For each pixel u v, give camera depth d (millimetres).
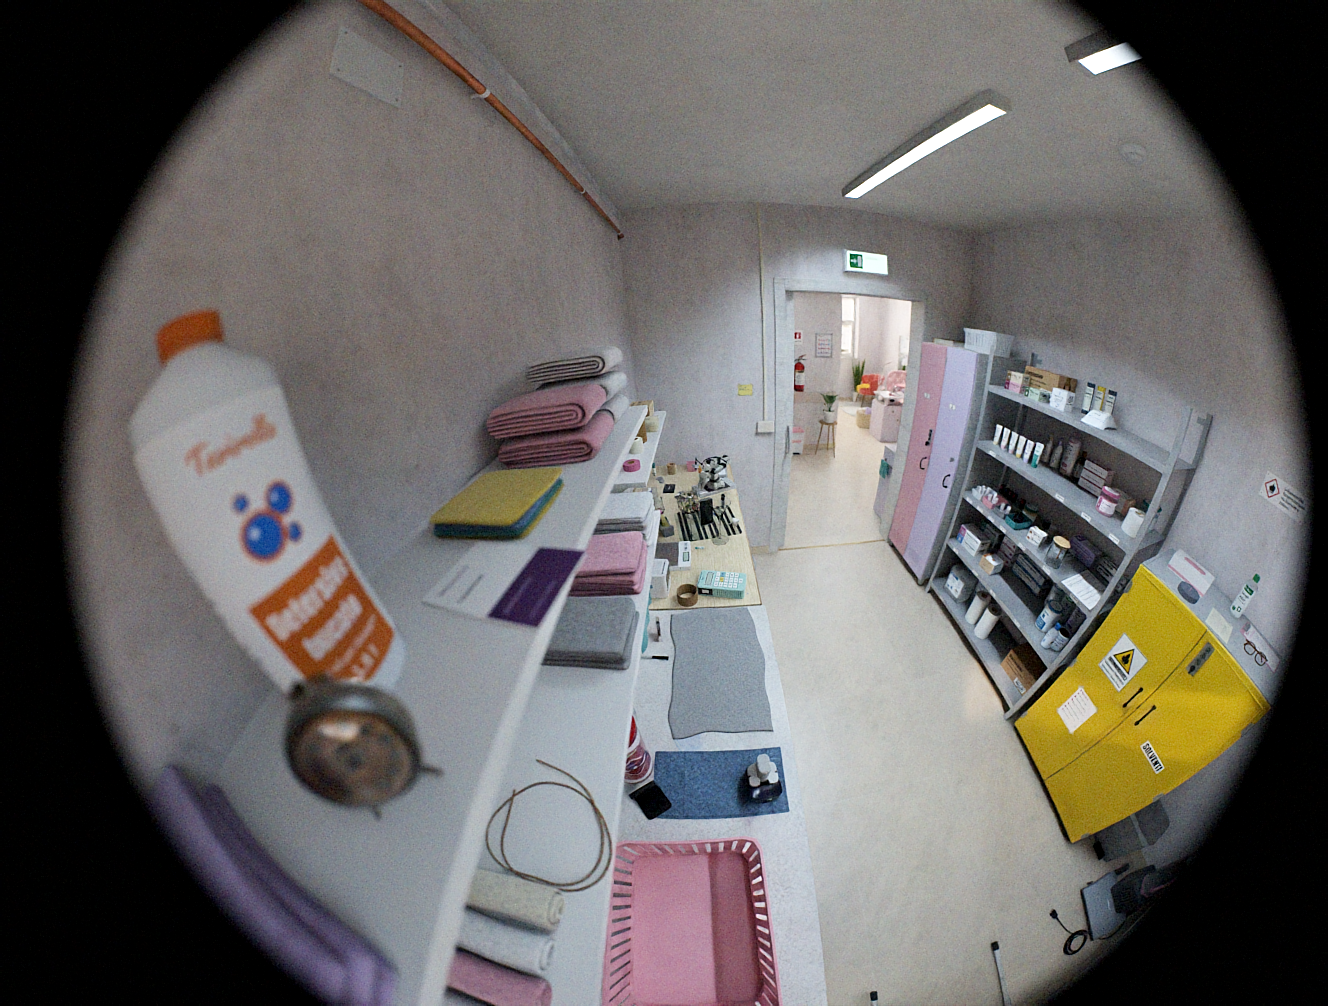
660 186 1403
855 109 629
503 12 205
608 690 524
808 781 1268
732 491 2095
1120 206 420
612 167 1118
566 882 245
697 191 1507
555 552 334
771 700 904
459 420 518
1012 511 1558
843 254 1794
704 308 2041
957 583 1950
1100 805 411
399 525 374
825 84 531
